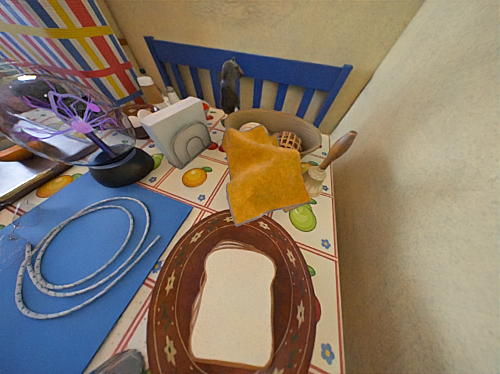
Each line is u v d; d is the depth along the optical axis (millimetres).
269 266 175
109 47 357
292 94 768
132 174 279
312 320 162
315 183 278
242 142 295
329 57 598
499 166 183
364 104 580
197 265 203
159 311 162
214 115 501
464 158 220
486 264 169
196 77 843
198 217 259
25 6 251
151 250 216
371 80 588
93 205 254
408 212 275
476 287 171
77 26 297
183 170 329
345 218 461
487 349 152
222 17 615
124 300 179
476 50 251
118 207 253
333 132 833
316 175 268
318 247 237
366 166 442
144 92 429
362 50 549
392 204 314
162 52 788
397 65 453
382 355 242
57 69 350
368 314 288
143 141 388
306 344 151
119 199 268
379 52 538
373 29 499
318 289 201
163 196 277
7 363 144
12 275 189
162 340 149
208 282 162
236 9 580
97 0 693
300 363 142
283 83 701
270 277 168
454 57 285
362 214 393
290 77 668
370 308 288
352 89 658
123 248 216
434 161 260
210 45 717
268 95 818
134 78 434
